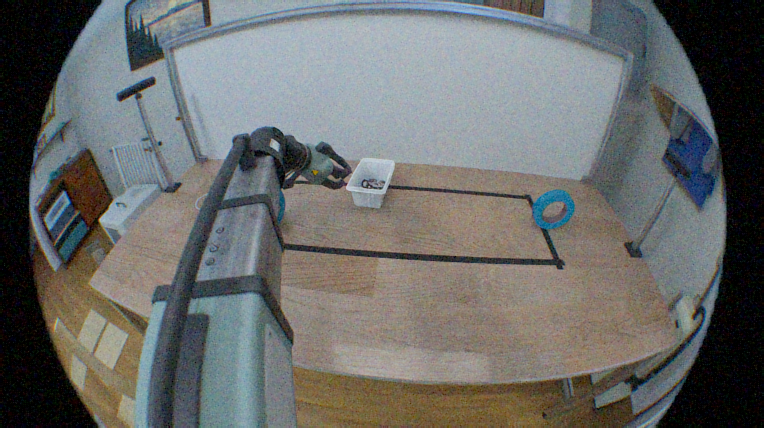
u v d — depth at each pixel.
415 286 0.582
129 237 0.697
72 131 1.553
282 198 0.732
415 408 1.010
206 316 0.146
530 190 0.870
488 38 0.682
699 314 0.477
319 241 0.694
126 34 1.024
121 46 1.096
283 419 0.139
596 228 0.709
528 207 0.795
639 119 1.061
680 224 0.762
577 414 0.855
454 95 0.820
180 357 0.121
